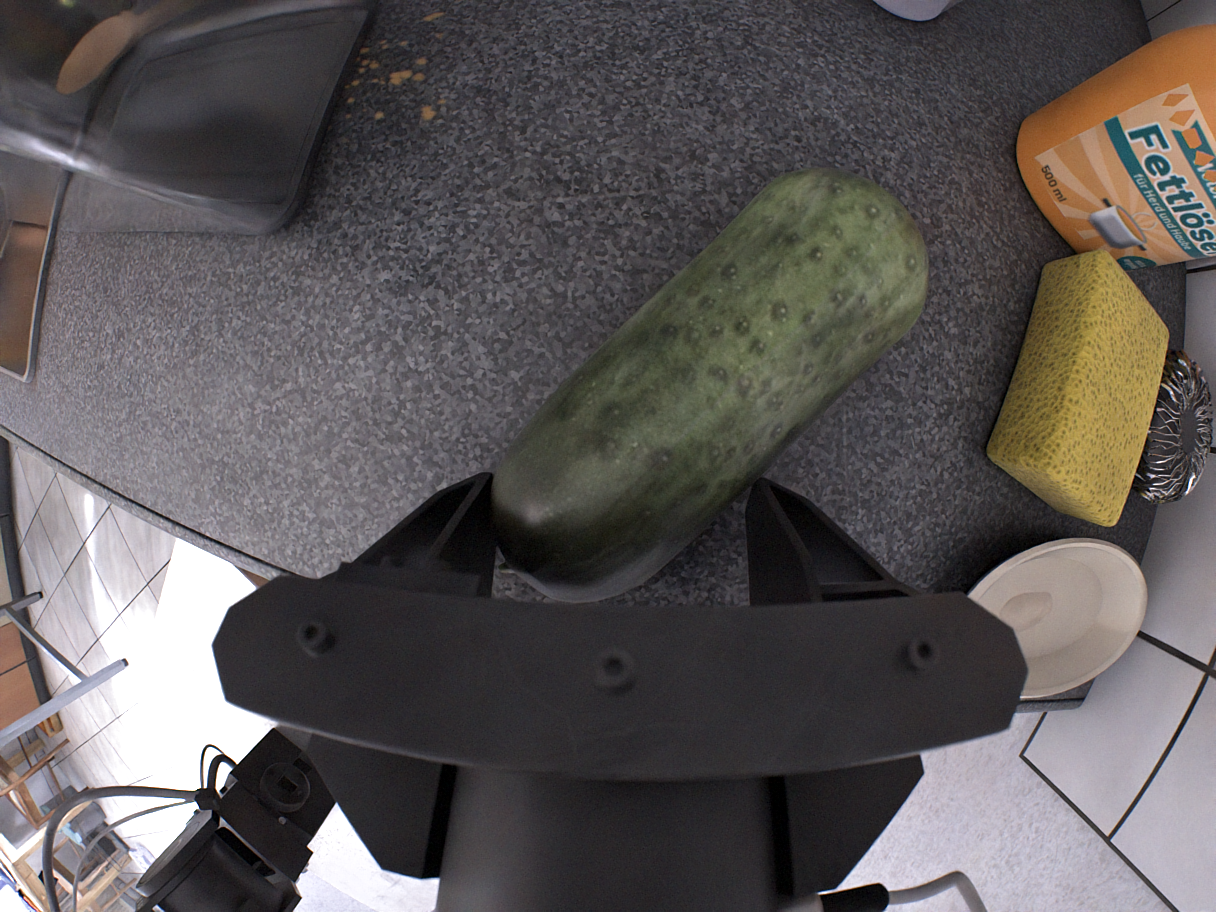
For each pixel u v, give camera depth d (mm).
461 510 104
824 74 128
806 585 81
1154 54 50
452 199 138
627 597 153
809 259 90
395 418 147
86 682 946
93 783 1313
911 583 151
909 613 52
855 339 95
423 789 63
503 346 143
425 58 130
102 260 140
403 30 128
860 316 92
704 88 131
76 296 143
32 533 1111
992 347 139
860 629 51
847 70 127
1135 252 103
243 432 149
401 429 147
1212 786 65
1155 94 56
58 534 1101
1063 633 148
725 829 50
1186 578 118
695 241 138
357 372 145
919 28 122
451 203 138
